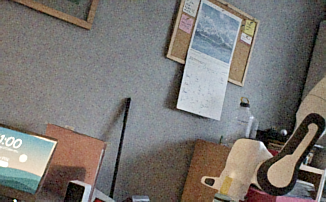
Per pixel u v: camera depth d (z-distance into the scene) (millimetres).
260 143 1111
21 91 1517
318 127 1040
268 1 2281
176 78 1952
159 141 1936
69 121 1647
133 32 1777
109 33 1708
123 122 1773
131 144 1842
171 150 1987
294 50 2476
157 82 1887
